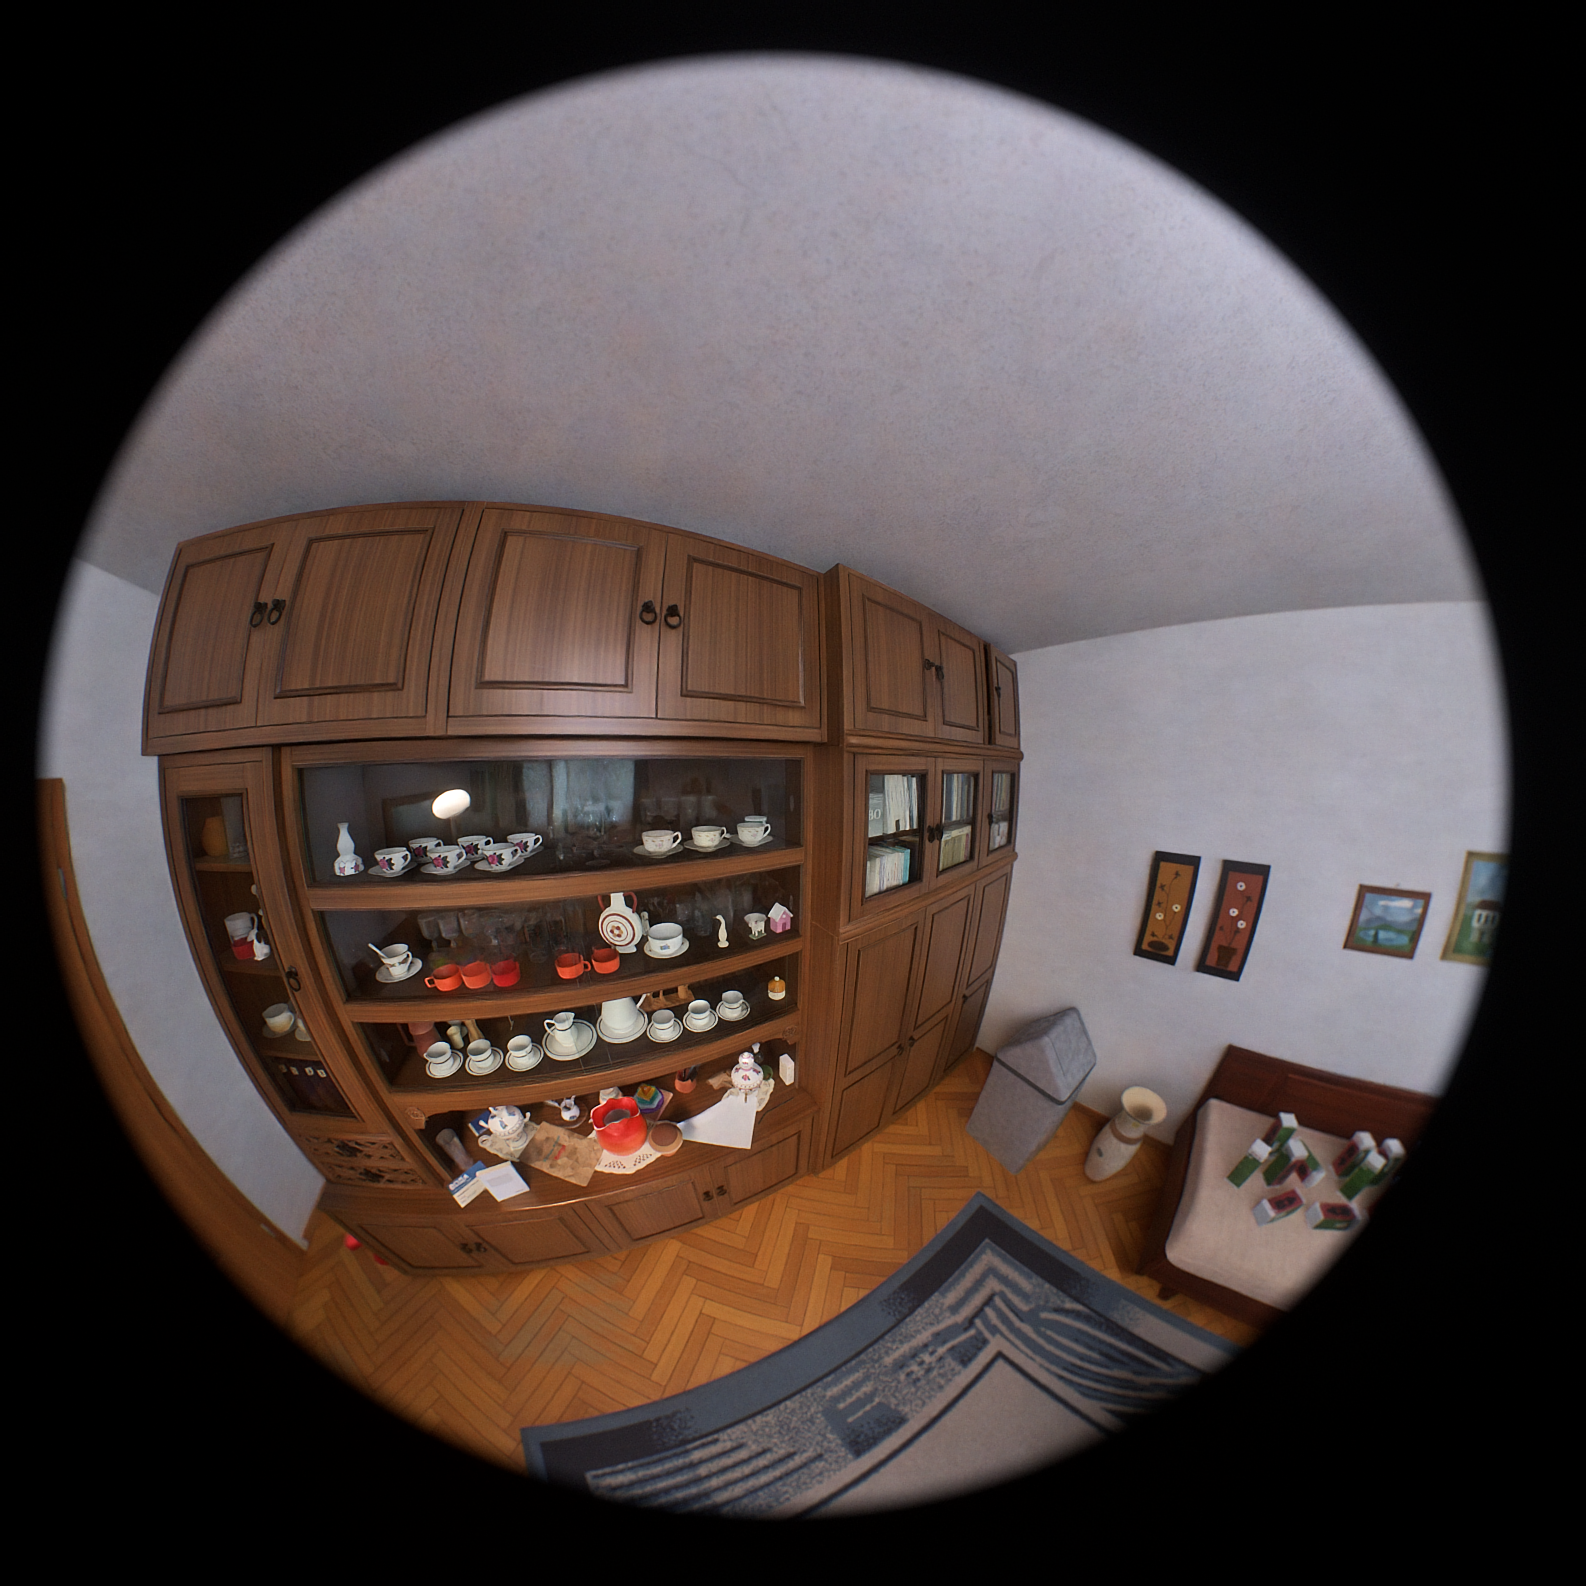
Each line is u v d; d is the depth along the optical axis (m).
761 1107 0.932
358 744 0.393
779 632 0.803
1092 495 0.418
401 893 0.448
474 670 0.472
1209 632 0.660
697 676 0.703
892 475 0.525
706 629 0.705
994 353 0.211
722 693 0.732
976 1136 1.009
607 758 0.682
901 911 0.983
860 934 0.892
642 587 0.623
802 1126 0.895
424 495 0.375
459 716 0.471
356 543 0.290
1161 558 0.500
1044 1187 0.641
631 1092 0.946
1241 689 0.583
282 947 0.248
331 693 0.314
